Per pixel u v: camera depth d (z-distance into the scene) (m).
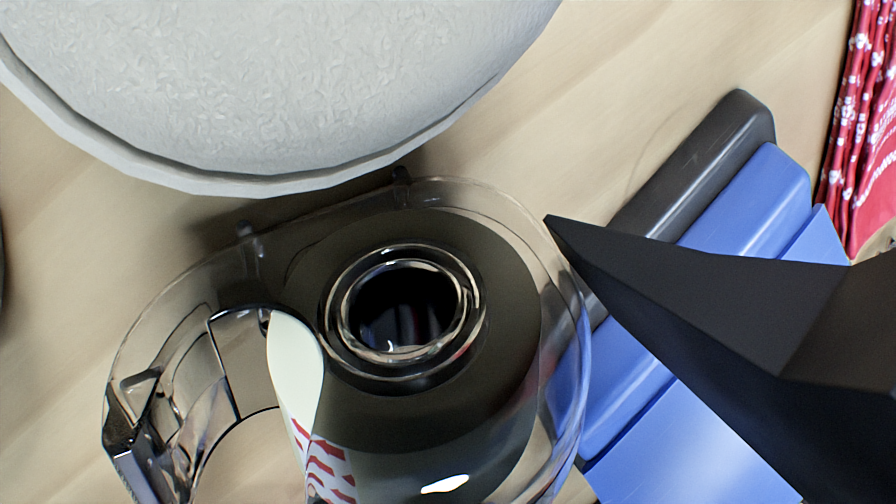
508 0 0.060
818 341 0.064
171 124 0.051
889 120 0.221
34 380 0.125
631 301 0.097
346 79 0.055
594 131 0.167
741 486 0.180
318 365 0.106
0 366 0.118
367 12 0.053
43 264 0.114
